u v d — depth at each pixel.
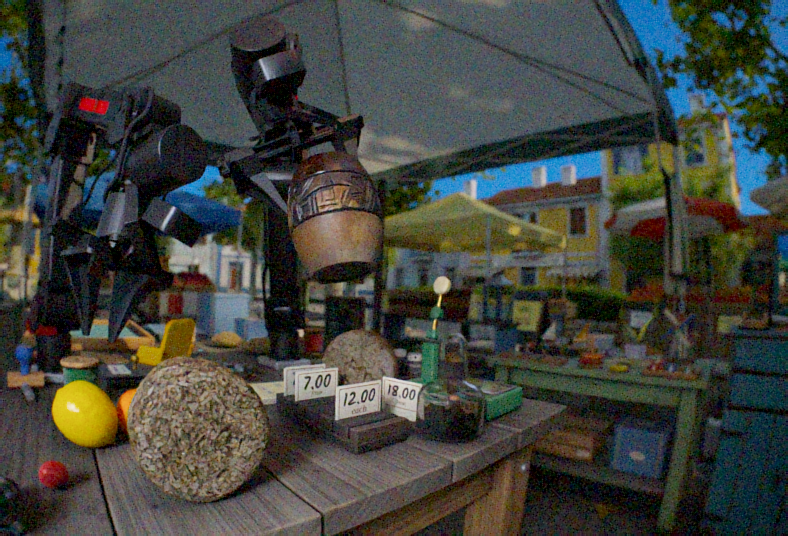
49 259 0.482
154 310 1.938
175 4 1.612
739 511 0.991
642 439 1.437
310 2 2.259
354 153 0.427
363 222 0.348
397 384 0.520
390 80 2.734
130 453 0.322
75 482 0.245
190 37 2.108
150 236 0.435
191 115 2.779
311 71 2.735
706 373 1.316
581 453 1.625
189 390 0.254
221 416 0.269
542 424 0.504
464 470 0.389
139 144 0.374
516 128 2.827
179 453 0.247
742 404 1.060
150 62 2.216
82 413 0.296
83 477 0.256
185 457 0.250
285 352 0.802
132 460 0.308
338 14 2.366
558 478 1.868
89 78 2.044
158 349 0.704
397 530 0.401
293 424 0.468
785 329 1.019
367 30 2.419
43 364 0.484
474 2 1.701
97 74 2.040
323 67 2.742
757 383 1.030
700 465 1.741
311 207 0.343
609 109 2.312
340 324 3.560
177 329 0.739
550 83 2.286
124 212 0.344
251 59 0.382
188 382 0.254
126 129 0.352
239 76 0.407
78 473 0.260
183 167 0.365
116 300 0.382
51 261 0.484
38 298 0.472
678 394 1.287
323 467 0.353
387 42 2.446
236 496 0.280
